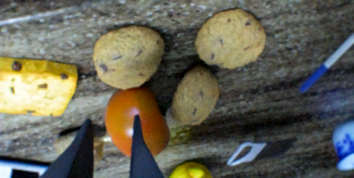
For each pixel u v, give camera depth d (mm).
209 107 413
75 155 234
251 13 360
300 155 724
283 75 466
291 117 572
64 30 326
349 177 711
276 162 725
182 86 385
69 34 331
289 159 728
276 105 528
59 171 222
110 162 563
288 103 531
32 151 486
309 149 708
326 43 429
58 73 349
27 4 312
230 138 585
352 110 603
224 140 586
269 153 669
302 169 724
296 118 579
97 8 314
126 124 358
